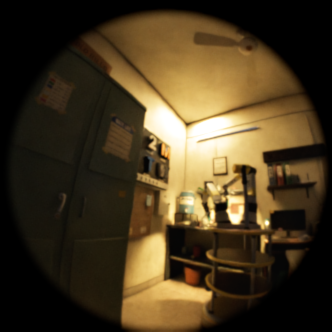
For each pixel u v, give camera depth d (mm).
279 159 1973
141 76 2118
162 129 2438
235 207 2182
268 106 2313
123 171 1034
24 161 561
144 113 1308
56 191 669
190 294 1623
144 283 1687
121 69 1783
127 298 1423
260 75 1910
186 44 1642
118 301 849
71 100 765
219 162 2559
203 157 2797
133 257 1624
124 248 964
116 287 856
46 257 576
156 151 2177
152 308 1283
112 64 1661
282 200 1858
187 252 2313
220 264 1791
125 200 1025
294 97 2066
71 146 752
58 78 699
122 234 968
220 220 1280
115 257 891
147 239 1852
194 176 2792
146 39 1609
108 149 950
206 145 2835
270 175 1830
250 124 2430
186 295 1596
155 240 1978
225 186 1676
